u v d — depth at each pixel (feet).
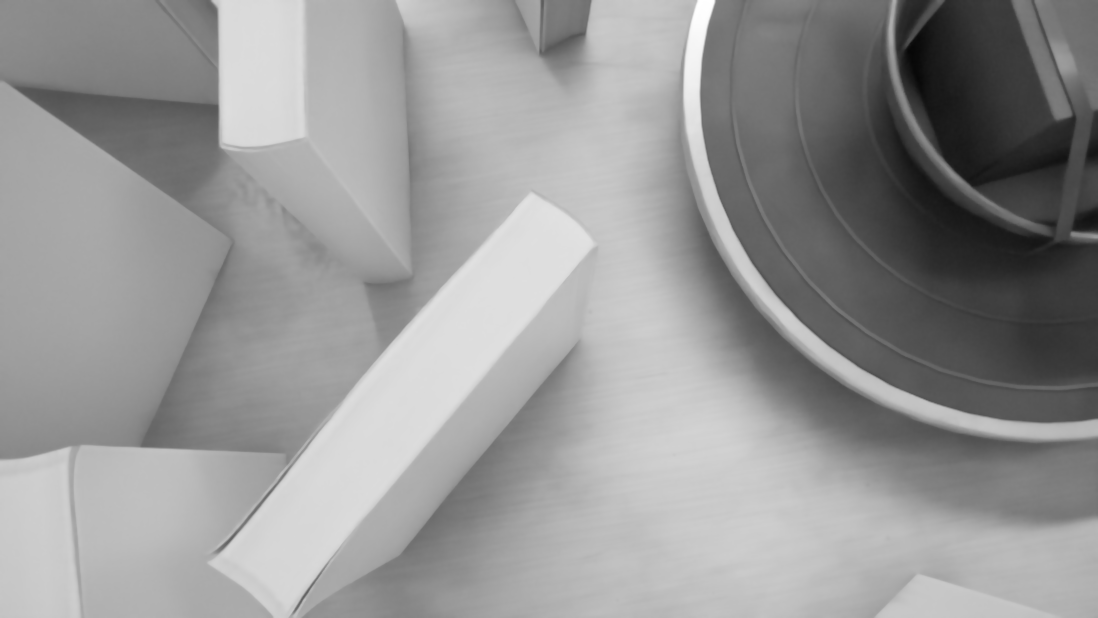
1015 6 1.063
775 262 1.308
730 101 1.343
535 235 0.823
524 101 1.489
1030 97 1.074
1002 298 1.300
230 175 1.472
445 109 1.488
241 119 0.838
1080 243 1.188
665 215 1.460
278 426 1.413
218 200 1.466
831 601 1.371
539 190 1.467
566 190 1.467
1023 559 1.380
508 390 1.062
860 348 1.290
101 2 1.165
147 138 1.482
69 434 1.196
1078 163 1.076
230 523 1.138
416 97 1.491
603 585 1.376
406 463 0.793
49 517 0.787
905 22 1.312
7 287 0.965
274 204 1.465
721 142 1.335
